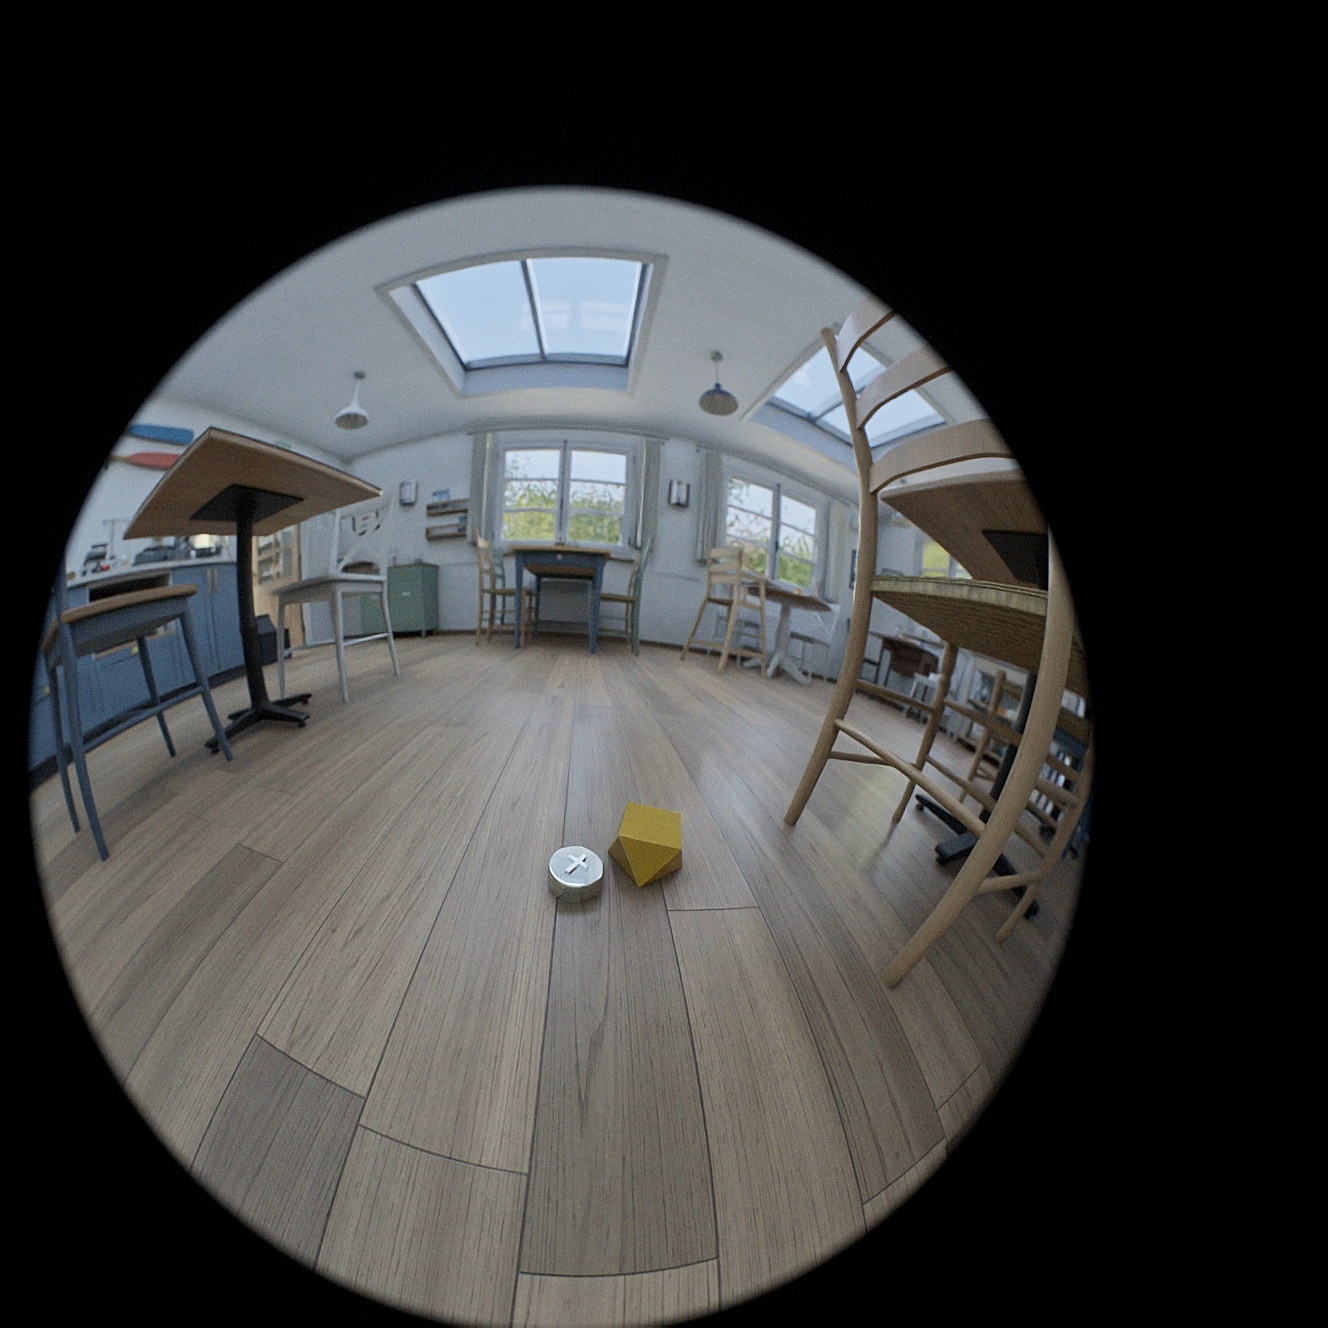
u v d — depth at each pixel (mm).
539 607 3283
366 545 1138
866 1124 86
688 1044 205
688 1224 72
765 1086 156
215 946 195
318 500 682
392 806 494
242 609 618
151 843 265
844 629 3025
